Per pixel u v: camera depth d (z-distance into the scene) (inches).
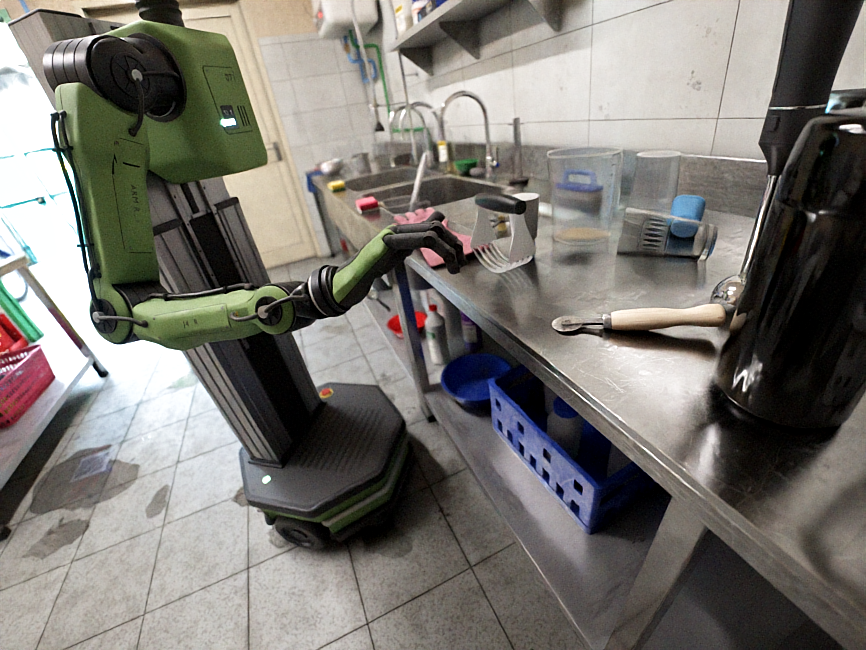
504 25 48.40
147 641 33.72
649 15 30.97
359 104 116.67
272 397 38.76
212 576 39.05
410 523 42.43
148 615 35.87
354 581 37.32
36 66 20.33
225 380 33.58
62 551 43.16
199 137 22.44
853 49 20.49
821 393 10.23
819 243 8.79
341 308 17.06
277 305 16.21
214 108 22.51
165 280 27.64
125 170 18.28
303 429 43.89
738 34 25.61
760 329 10.91
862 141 7.52
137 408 68.48
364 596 35.91
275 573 38.80
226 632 34.00
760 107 26.13
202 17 92.37
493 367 53.49
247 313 17.32
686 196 28.08
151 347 90.60
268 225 125.03
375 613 34.43
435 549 39.41
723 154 29.83
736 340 12.04
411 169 82.14
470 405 48.18
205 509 46.96
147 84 18.38
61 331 109.43
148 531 44.75
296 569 39.00
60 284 161.73
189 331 18.28
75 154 17.00
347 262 16.34
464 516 42.42
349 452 40.53
